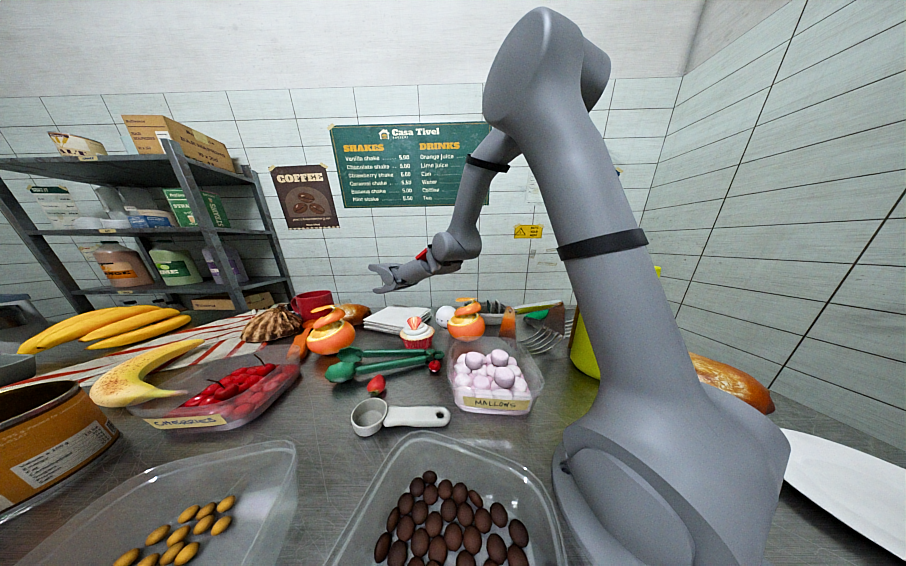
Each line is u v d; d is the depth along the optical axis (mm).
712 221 738
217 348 368
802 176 549
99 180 859
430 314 524
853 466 158
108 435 186
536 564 116
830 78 506
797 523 131
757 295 635
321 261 1098
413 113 866
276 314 404
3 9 766
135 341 393
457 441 189
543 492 149
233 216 1021
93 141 740
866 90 463
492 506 138
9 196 728
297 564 118
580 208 117
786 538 124
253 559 120
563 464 162
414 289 1151
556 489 146
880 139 450
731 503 74
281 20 769
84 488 157
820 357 530
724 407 108
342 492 151
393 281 424
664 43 782
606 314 112
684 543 72
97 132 901
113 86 843
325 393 253
